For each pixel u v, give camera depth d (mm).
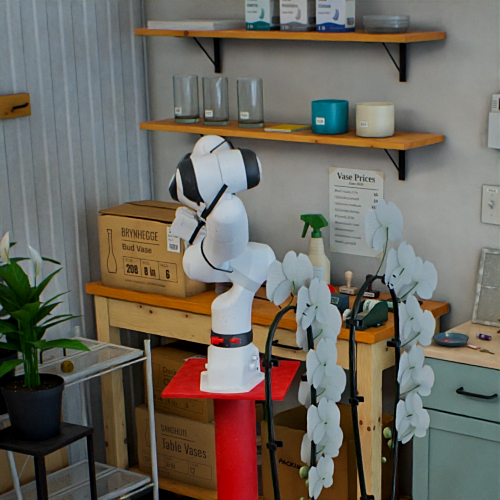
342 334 3775
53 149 4215
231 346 3579
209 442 4329
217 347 3594
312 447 1941
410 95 3941
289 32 3844
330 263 4287
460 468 3753
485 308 3941
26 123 4101
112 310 4329
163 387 4397
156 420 4437
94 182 4403
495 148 3827
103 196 4442
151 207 4262
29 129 4115
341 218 4210
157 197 4644
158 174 4612
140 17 4436
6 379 3503
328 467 1973
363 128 3833
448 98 3870
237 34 3942
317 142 3883
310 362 1872
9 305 3446
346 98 4075
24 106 3991
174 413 4397
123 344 4668
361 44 3990
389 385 4286
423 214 4030
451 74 3843
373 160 4081
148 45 4475
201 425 4327
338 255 4259
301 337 1885
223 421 3671
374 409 3825
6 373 3589
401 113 3976
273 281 1799
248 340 3608
